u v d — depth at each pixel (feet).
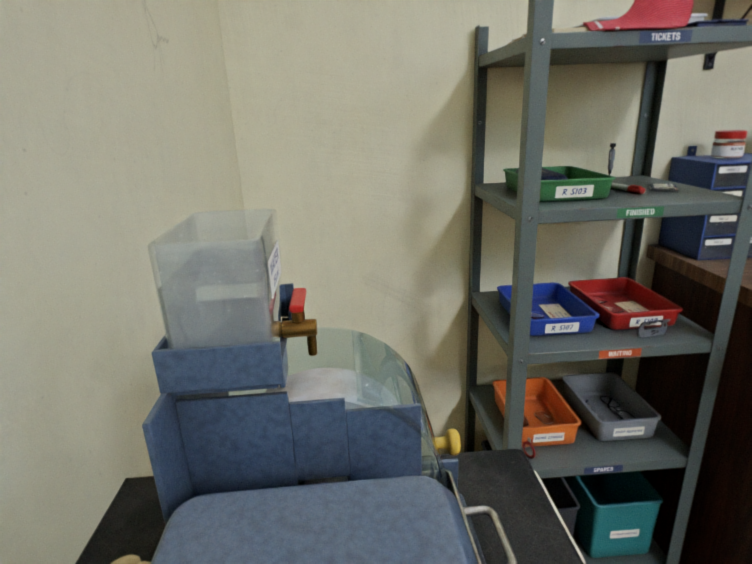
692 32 2.529
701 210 2.854
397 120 3.698
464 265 4.118
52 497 1.278
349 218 3.924
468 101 3.685
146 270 1.945
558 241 4.100
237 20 3.410
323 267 4.046
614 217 2.834
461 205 3.946
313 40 3.482
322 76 3.564
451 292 4.192
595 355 3.134
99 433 1.525
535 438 3.597
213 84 3.136
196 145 2.700
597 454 3.536
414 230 3.990
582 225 4.066
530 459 3.515
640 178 3.774
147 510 1.534
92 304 1.528
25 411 1.194
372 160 3.784
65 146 1.431
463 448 4.743
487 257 4.107
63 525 1.318
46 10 1.377
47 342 1.295
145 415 1.860
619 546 3.882
